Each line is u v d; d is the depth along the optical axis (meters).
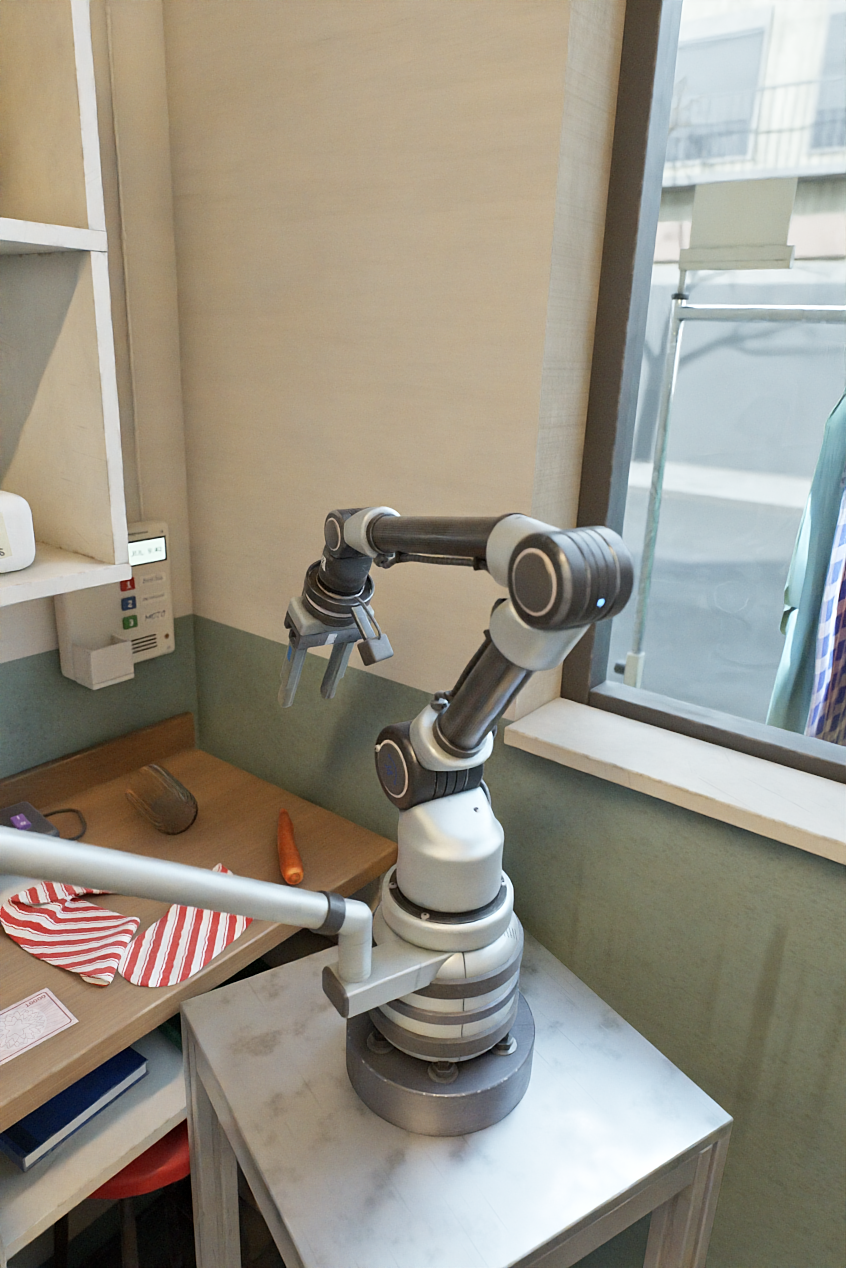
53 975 0.892
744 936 0.891
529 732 0.979
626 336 0.931
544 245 0.853
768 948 0.877
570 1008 0.882
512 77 0.833
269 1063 0.800
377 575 1.092
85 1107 0.951
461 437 0.965
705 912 0.913
